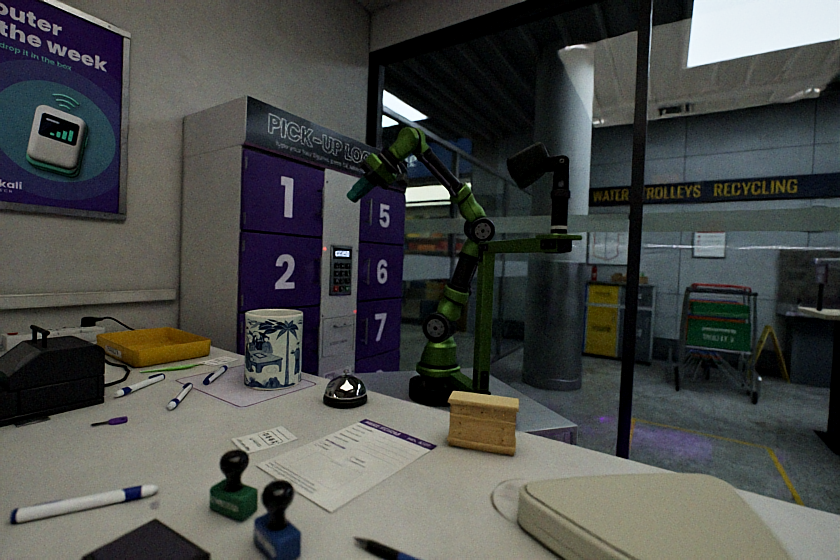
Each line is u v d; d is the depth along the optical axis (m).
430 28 2.115
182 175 1.480
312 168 1.505
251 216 1.295
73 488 0.446
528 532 0.404
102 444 0.550
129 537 0.356
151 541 0.353
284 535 0.350
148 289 1.405
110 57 1.268
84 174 1.226
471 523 0.415
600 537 0.341
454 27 2.059
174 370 0.913
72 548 0.356
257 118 1.295
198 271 1.415
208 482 0.470
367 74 2.351
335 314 1.648
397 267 2.008
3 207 1.073
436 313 1.146
